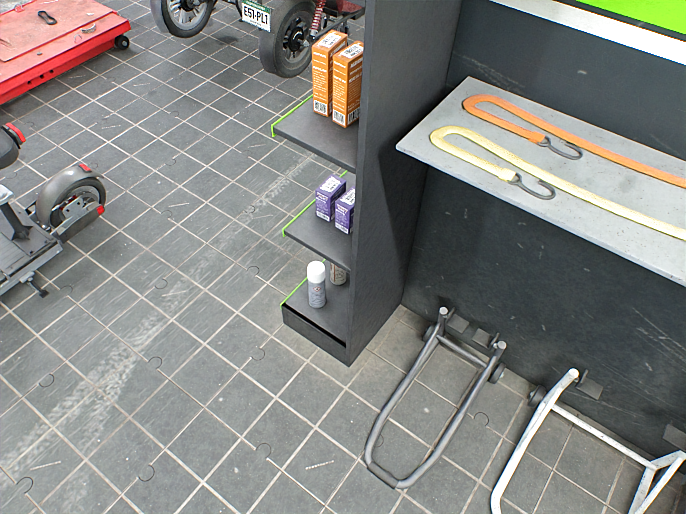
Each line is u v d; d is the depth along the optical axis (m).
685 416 1.410
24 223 1.939
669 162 0.974
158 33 3.101
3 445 1.588
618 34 0.909
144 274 1.998
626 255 0.838
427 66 1.063
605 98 0.994
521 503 1.514
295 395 1.706
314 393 1.711
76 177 1.939
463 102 1.071
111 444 1.596
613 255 1.215
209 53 2.975
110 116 2.598
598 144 1.003
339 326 1.733
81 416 1.648
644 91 0.944
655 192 0.923
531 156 0.977
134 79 2.801
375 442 1.596
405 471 1.563
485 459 1.590
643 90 0.943
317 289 1.686
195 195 2.268
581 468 1.578
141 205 2.223
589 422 1.668
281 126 1.146
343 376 1.751
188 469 1.556
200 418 1.652
